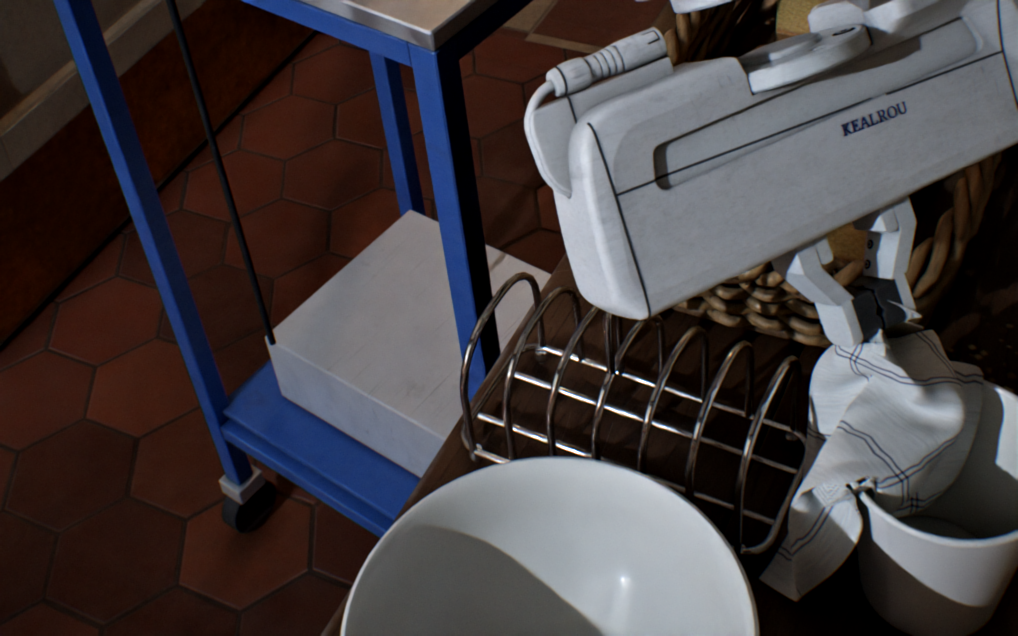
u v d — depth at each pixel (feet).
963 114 1.655
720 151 1.552
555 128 1.522
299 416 5.031
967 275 2.234
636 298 1.508
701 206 1.534
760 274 2.007
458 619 1.664
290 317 4.969
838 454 1.637
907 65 1.638
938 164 1.643
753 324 2.129
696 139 1.541
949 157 1.648
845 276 1.957
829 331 1.681
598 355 2.174
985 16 1.660
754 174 1.558
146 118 7.013
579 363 2.165
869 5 1.200
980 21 1.662
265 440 4.985
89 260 6.901
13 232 6.330
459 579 1.676
